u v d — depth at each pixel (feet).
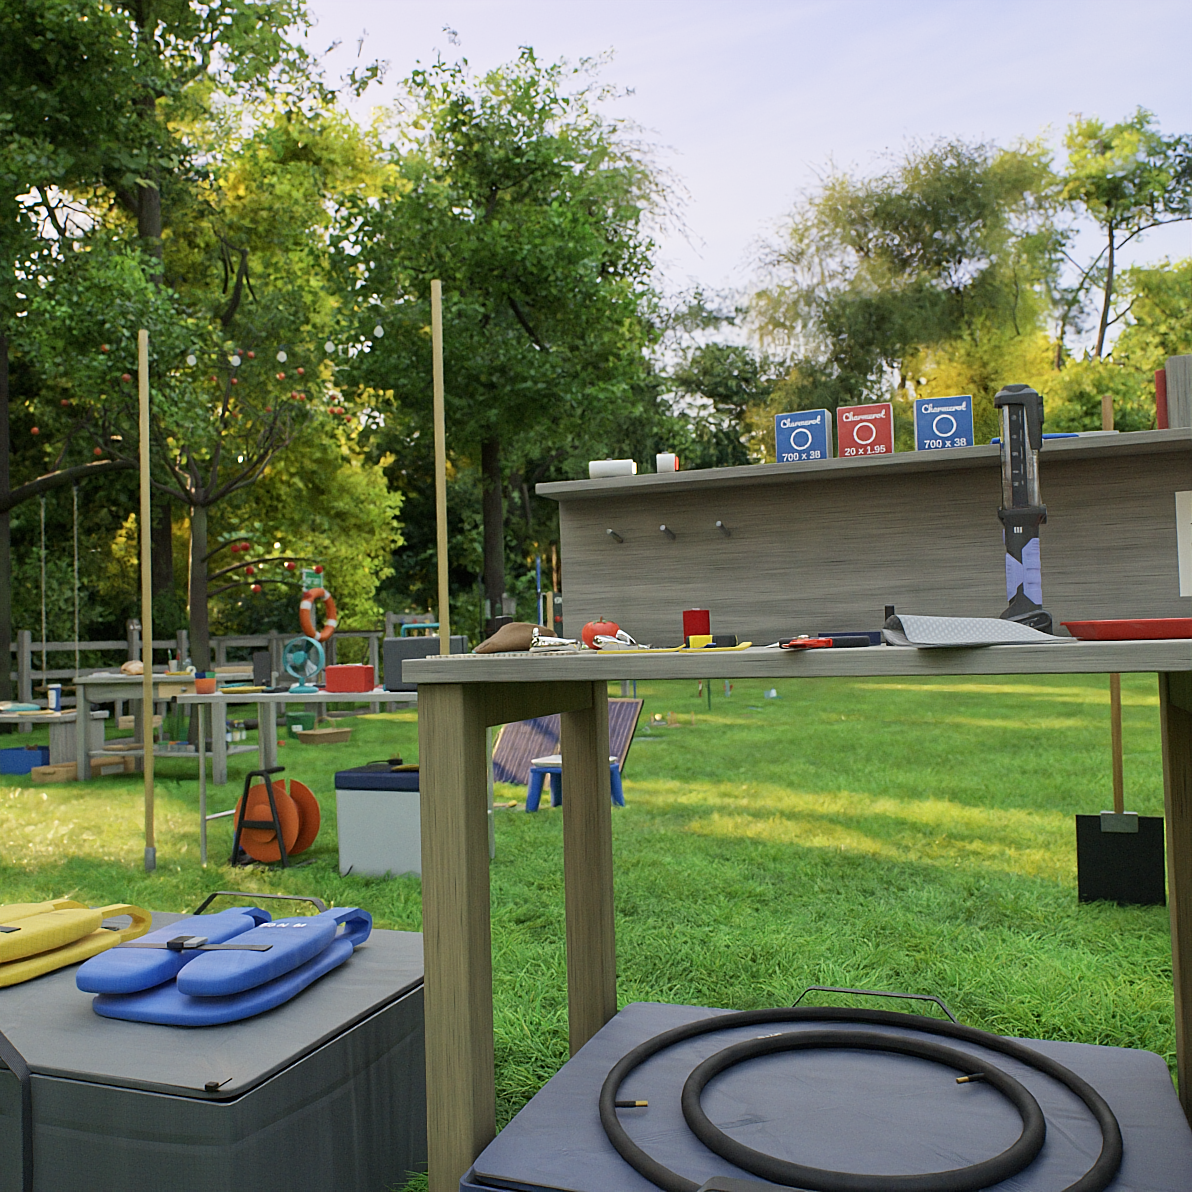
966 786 17.376
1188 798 5.040
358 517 71.964
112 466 35.551
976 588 5.596
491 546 50.781
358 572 62.284
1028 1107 4.525
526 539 81.872
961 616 5.619
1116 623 4.137
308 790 14.008
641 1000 7.941
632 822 15.837
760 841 14.105
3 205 32.837
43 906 6.491
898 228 117.261
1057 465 5.470
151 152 43.400
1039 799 15.978
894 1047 5.319
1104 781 18.063
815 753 23.509
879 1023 5.736
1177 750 5.061
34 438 51.792
